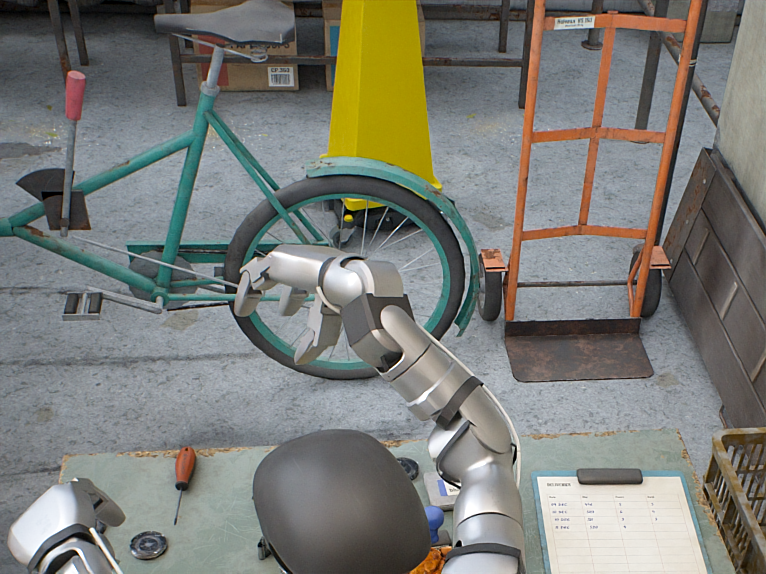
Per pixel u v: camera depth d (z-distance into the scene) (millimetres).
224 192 3586
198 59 3894
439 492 1515
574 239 3544
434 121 4071
